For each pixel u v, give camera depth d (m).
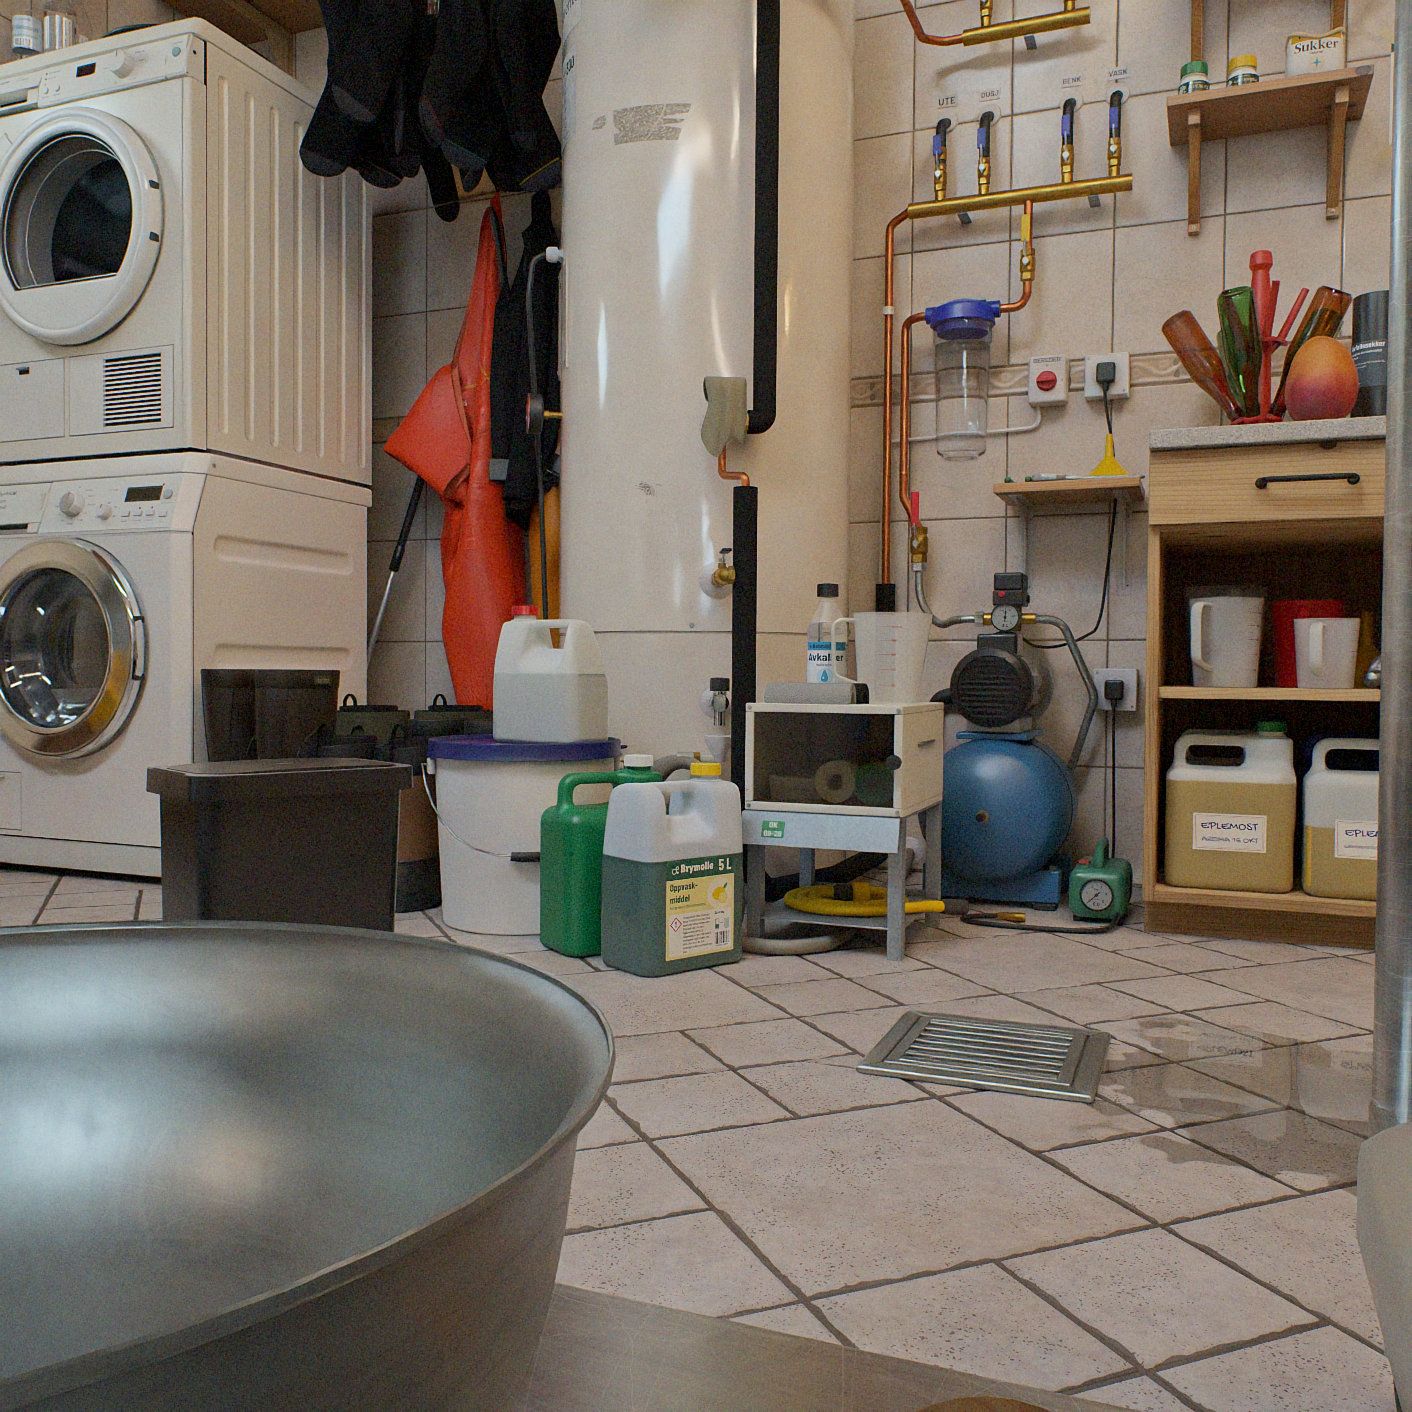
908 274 2.672
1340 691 1.929
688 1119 1.187
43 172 2.590
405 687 3.182
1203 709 2.453
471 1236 0.156
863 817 1.840
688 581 2.248
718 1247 0.923
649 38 2.244
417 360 3.150
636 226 2.261
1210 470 1.962
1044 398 2.521
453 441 2.911
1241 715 2.427
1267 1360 0.777
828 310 2.345
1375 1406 0.729
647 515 2.263
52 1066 0.295
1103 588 2.477
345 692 2.824
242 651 2.530
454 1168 0.265
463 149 2.594
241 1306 0.122
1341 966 1.838
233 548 2.503
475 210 3.078
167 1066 0.299
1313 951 1.938
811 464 2.318
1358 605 2.347
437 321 3.126
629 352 2.272
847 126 2.402
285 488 2.630
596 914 1.857
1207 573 2.446
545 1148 0.163
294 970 0.299
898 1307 0.838
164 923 0.307
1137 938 2.023
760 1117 1.194
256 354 2.597
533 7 2.677
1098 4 2.515
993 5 2.594
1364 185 2.341
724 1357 0.286
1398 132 0.676
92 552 2.405
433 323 3.131
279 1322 0.131
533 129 2.610
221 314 2.510
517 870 1.994
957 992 1.670
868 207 2.703
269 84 2.619
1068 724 2.563
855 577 2.728
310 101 2.736
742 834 1.901
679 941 1.753
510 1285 0.168
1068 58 2.539
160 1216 0.286
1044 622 2.451
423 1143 0.274
